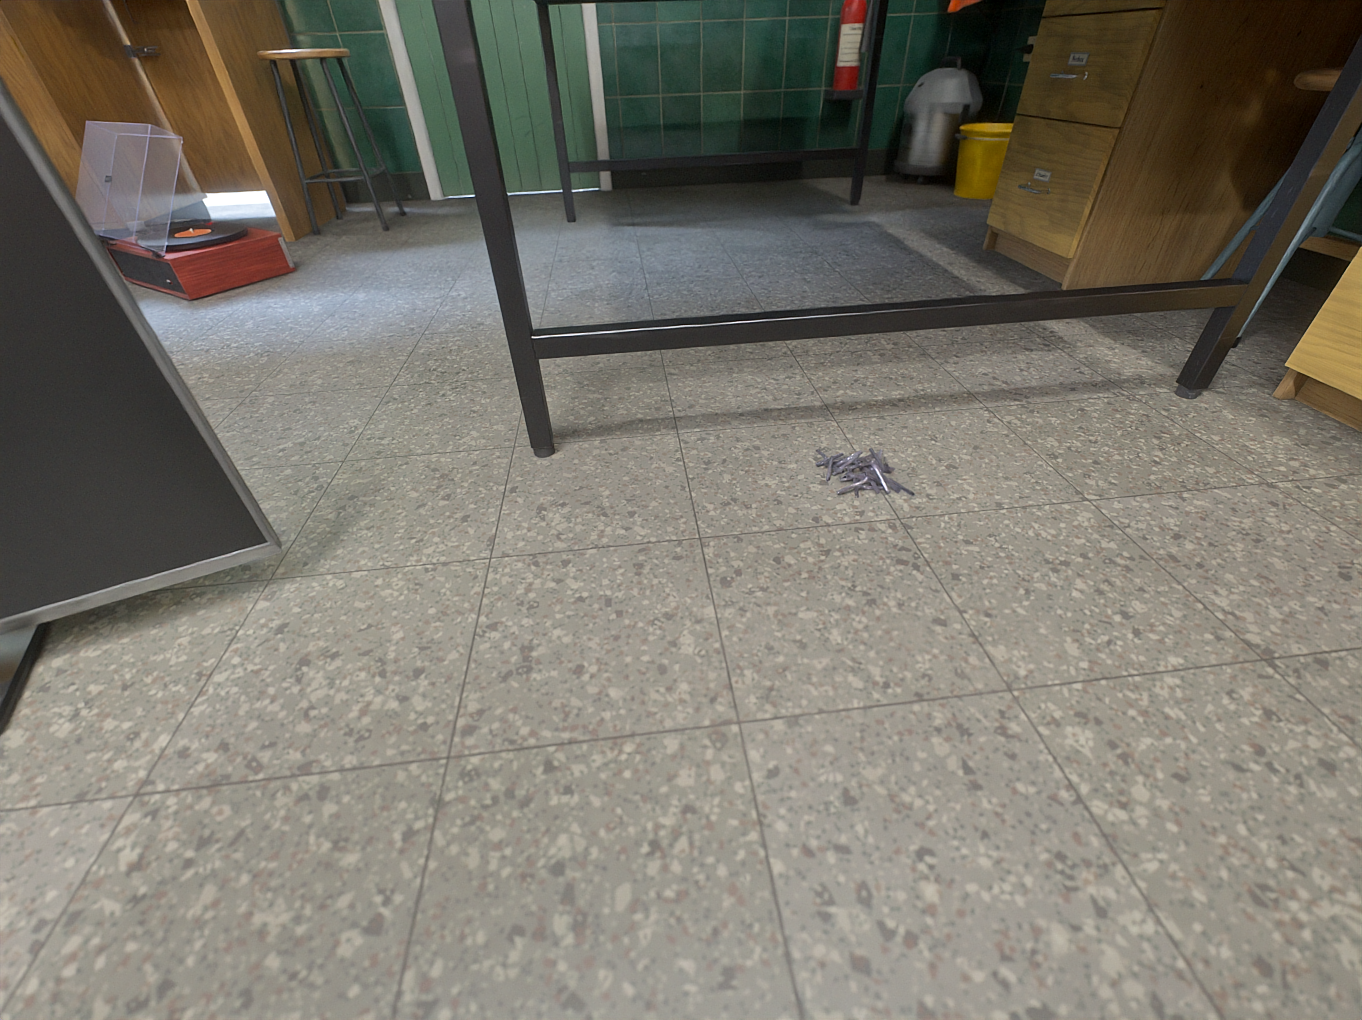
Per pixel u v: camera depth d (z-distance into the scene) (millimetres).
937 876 498
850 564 799
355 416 1174
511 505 926
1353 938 455
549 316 1592
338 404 1218
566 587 780
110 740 621
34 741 623
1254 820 525
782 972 449
